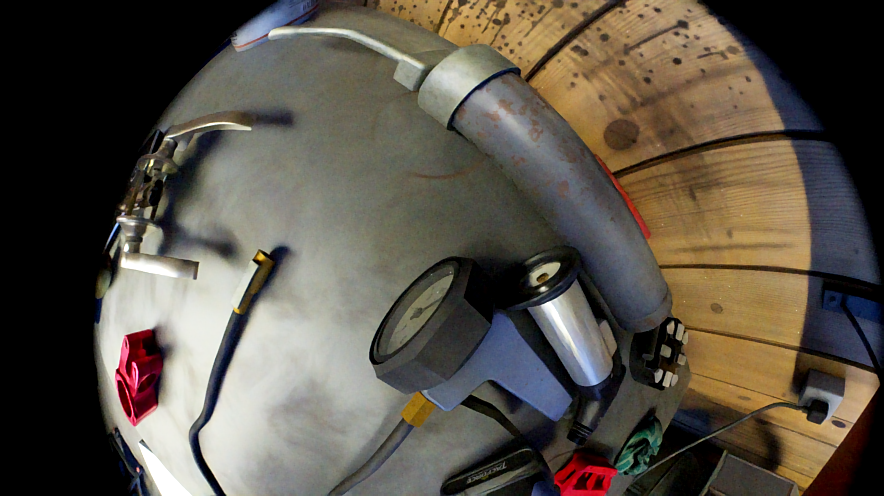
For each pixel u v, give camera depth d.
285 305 0.121
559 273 0.138
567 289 0.139
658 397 0.307
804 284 0.093
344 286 0.137
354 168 0.123
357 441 0.153
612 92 0.125
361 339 0.146
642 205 0.221
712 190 0.136
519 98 0.096
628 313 0.186
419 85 0.094
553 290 0.124
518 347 0.147
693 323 0.306
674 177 0.160
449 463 0.185
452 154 0.148
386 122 0.123
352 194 0.127
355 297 0.141
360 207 0.131
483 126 0.111
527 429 0.210
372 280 0.143
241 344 0.109
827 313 0.070
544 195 0.138
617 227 0.140
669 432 0.809
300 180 0.109
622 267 0.156
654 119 0.123
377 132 0.123
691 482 0.362
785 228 0.087
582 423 0.204
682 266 0.248
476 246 0.167
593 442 0.255
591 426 0.202
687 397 0.495
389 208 0.139
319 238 0.124
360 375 0.149
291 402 0.130
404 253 0.149
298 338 0.128
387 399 0.158
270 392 0.122
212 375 0.090
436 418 0.175
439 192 0.150
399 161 0.135
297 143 0.099
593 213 0.136
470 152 0.152
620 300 0.179
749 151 0.073
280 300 0.119
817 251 0.059
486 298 0.108
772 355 0.186
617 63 0.092
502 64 0.081
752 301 0.179
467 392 0.137
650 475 0.413
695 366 0.378
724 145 0.091
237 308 0.093
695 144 0.114
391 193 0.138
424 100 0.102
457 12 0.085
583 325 0.155
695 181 0.145
